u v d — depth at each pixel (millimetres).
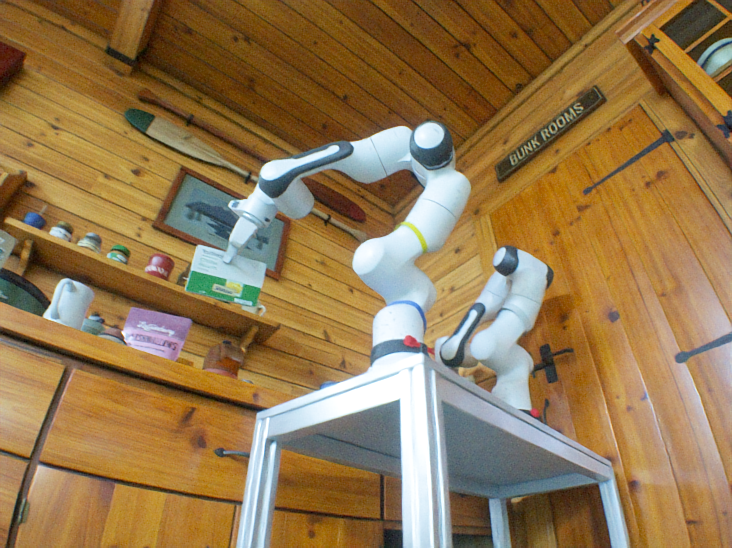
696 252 1148
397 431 776
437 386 536
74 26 1854
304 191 1063
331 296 2133
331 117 2366
